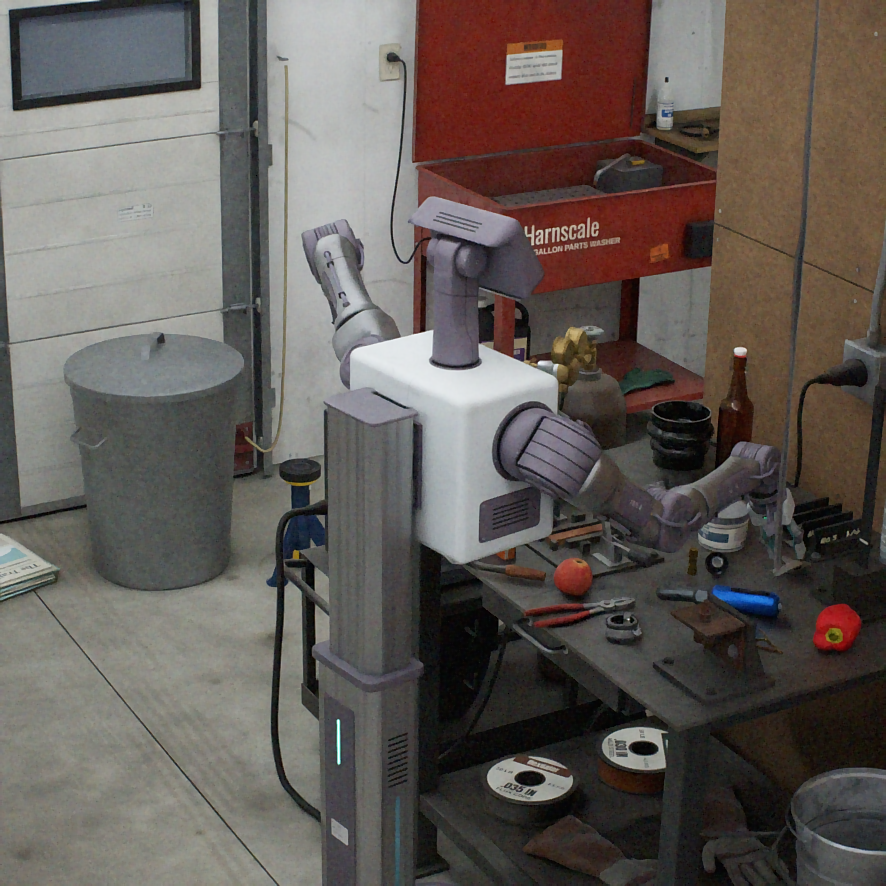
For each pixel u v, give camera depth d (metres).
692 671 3.312
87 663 5.070
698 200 6.009
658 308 6.797
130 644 5.169
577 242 5.845
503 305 5.793
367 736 3.190
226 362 5.390
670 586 3.561
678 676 3.296
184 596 5.427
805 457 4.079
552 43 6.176
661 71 6.471
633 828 4.055
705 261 6.101
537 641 3.598
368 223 6.137
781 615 3.526
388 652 3.159
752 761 4.430
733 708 3.224
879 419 3.430
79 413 5.328
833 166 3.836
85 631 5.228
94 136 5.549
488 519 3.087
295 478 5.437
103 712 4.846
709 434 4.092
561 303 6.593
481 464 3.044
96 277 5.701
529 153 6.271
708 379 4.329
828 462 4.016
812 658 3.381
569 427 2.990
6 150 5.435
